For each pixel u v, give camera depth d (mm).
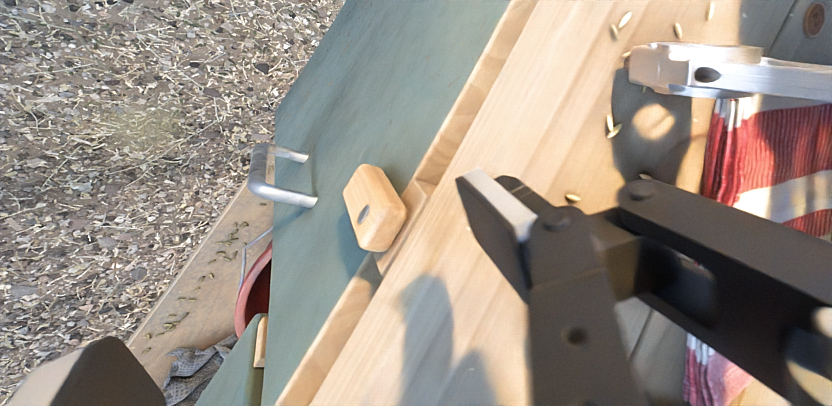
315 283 252
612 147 215
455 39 277
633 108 218
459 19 290
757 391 365
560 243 76
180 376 759
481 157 182
